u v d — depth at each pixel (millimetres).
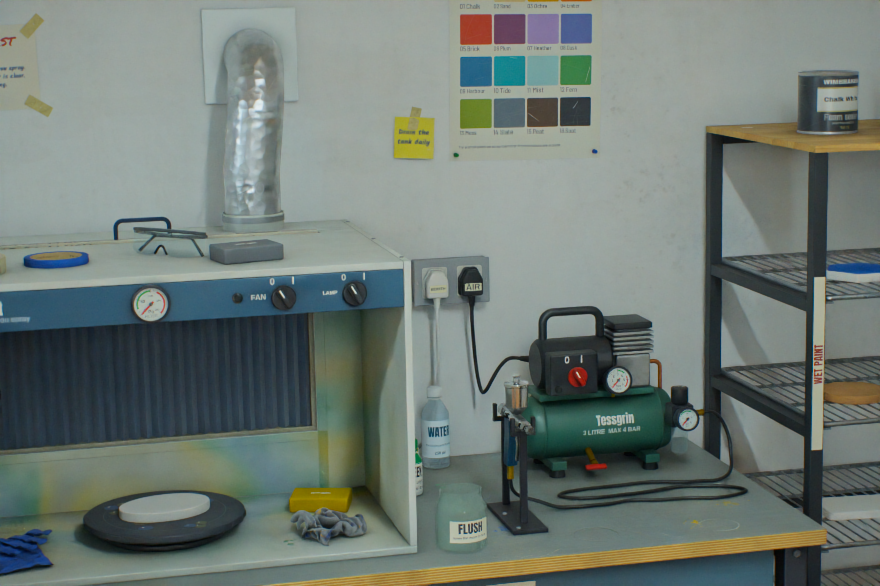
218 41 3123
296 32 3165
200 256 2776
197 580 2662
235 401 3048
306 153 3205
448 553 2764
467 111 3263
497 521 2925
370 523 2888
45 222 3114
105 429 3010
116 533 2744
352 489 3087
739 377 3485
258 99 3011
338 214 3238
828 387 3175
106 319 2592
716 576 2848
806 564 2888
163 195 3156
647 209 3381
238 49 3049
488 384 3266
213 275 2620
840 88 3091
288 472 3070
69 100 3090
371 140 3230
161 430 3028
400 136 3239
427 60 3231
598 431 3182
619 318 3228
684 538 2815
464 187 3287
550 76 3290
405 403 2733
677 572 2830
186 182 3162
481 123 3273
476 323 3336
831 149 2908
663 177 3378
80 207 3124
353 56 3197
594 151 3324
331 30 3180
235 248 2687
